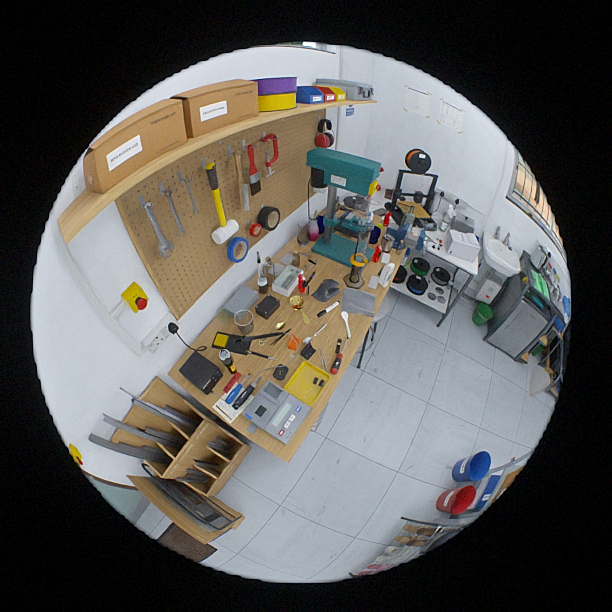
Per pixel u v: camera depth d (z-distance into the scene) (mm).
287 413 908
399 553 894
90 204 299
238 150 808
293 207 1384
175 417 1154
